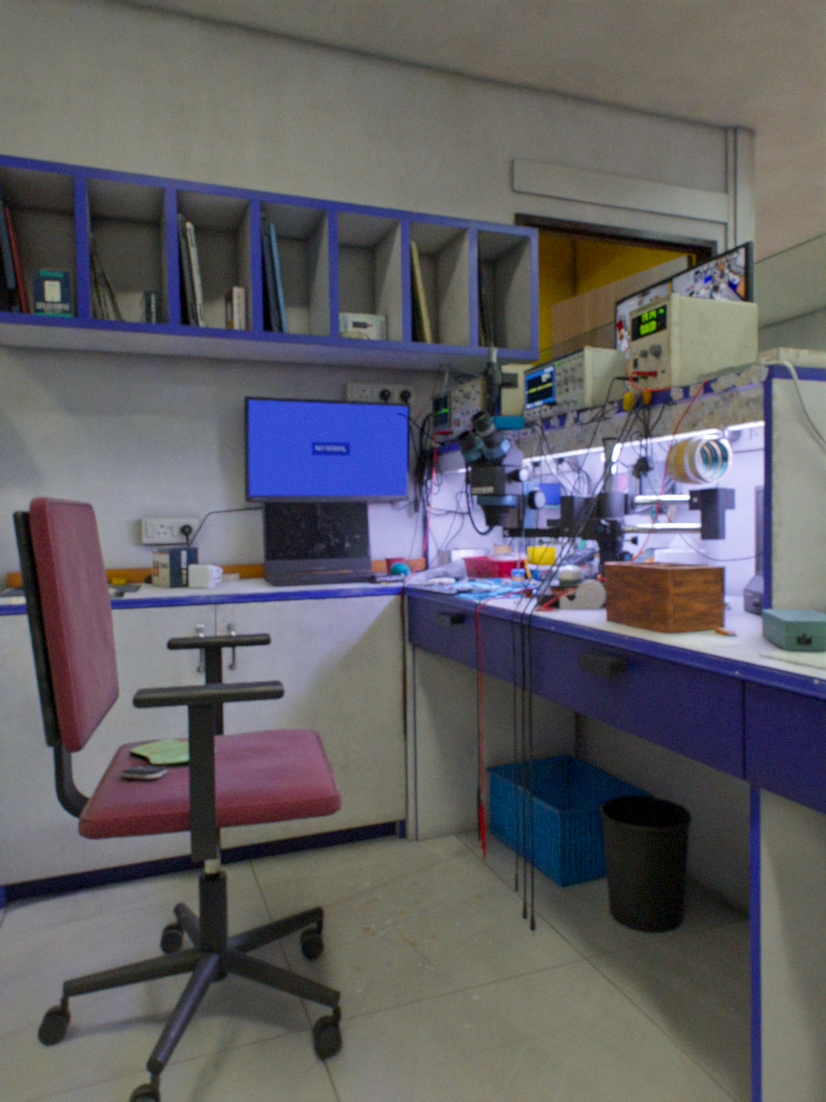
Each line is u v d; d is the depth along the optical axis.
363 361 2.673
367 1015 1.499
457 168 2.887
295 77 2.666
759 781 1.020
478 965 1.662
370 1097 1.289
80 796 1.464
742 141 3.321
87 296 2.177
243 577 2.626
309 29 2.613
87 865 1.993
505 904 1.921
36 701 1.941
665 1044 1.408
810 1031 1.087
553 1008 1.513
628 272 3.998
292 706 2.172
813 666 0.975
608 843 1.828
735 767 1.059
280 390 2.674
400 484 2.761
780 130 3.350
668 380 1.595
